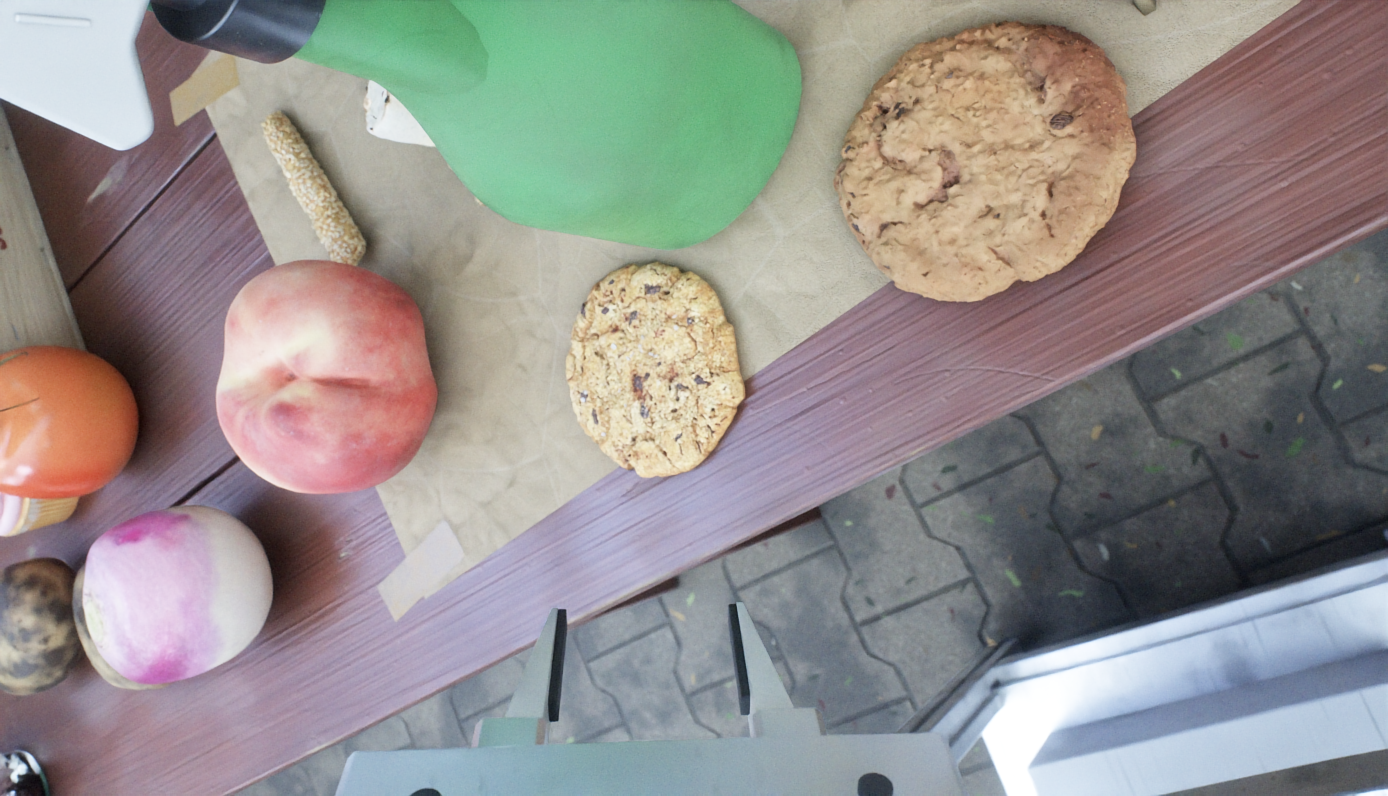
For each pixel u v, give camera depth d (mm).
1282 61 280
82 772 604
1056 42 298
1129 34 299
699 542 380
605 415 388
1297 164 279
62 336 576
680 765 179
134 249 557
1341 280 996
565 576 413
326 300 386
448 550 446
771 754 181
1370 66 269
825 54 347
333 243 453
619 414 382
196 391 533
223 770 533
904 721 1241
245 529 484
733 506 372
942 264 317
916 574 1225
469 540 439
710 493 377
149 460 556
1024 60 303
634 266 385
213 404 526
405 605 460
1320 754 803
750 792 173
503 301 425
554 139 269
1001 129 305
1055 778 909
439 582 449
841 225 347
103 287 573
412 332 408
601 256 398
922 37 330
